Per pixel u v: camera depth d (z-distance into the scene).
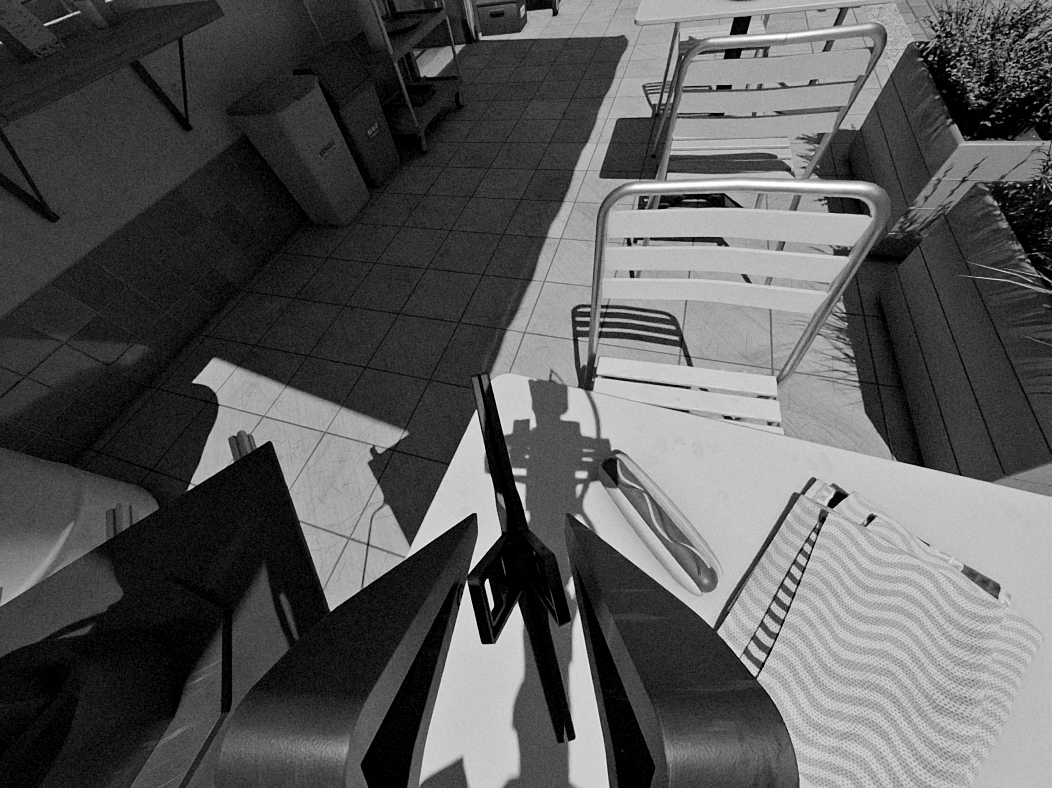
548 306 1.568
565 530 0.130
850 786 0.261
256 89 1.728
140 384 1.605
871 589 0.308
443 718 0.316
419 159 2.419
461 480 0.427
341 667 0.063
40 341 1.319
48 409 1.366
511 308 1.590
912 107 1.371
